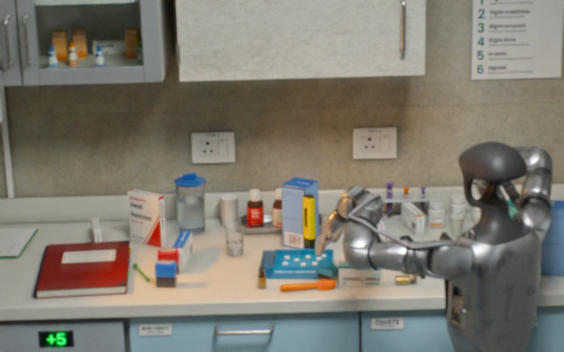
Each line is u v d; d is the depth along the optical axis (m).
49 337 3.089
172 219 3.605
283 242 3.378
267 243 3.409
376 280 3.107
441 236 3.246
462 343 2.838
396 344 3.110
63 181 3.591
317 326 3.094
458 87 3.517
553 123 3.551
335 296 3.064
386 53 3.159
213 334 3.098
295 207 3.326
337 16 3.130
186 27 3.136
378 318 3.087
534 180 2.941
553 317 3.091
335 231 2.990
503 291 2.770
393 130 3.542
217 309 3.056
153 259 3.320
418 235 3.437
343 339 3.105
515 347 2.856
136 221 3.418
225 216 3.525
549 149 3.574
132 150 3.565
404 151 3.572
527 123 3.550
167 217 3.604
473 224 3.507
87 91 3.513
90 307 3.052
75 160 3.573
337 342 3.107
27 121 3.537
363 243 2.775
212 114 3.535
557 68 3.497
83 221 3.607
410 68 3.171
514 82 3.514
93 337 3.091
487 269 2.730
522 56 3.486
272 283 3.149
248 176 3.591
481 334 2.778
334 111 3.535
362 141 3.551
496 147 2.729
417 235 3.437
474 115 3.542
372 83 3.512
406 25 3.139
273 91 3.517
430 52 3.487
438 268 2.716
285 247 3.378
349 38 3.147
